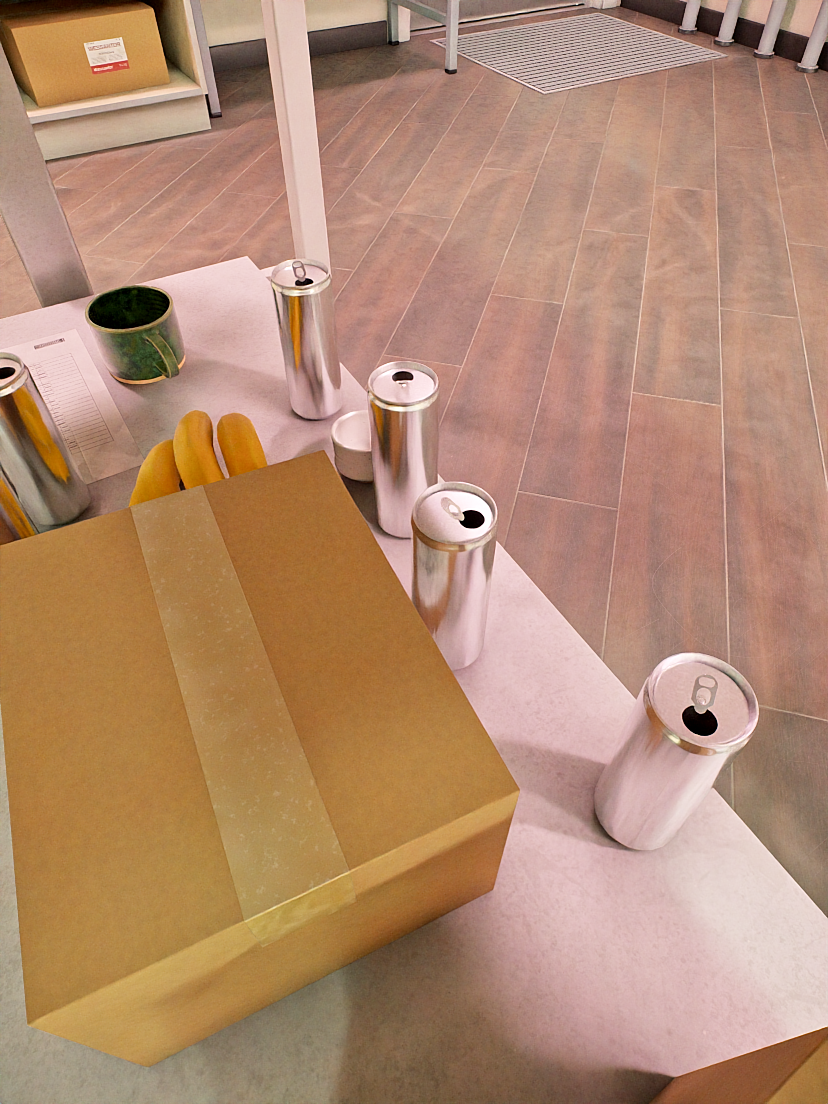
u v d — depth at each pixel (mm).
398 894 363
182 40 1930
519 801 488
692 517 1016
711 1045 396
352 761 340
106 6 1860
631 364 1268
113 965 283
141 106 1937
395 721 354
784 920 438
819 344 1308
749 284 1454
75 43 1801
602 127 2055
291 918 315
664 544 982
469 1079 387
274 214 1681
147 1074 389
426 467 586
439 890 393
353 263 1520
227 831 318
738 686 376
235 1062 392
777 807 739
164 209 1702
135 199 1740
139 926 293
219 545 432
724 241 1580
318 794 329
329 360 712
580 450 1114
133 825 320
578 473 1079
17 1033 401
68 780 334
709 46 2601
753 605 912
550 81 2324
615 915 440
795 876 694
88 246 1577
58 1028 286
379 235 1607
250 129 2056
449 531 449
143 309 833
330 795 329
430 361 1277
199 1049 396
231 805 326
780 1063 247
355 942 394
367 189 1774
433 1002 410
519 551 975
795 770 765
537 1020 404
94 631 390
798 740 788
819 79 2340
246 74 2401
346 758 341
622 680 840
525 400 1200
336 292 1440
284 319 673
